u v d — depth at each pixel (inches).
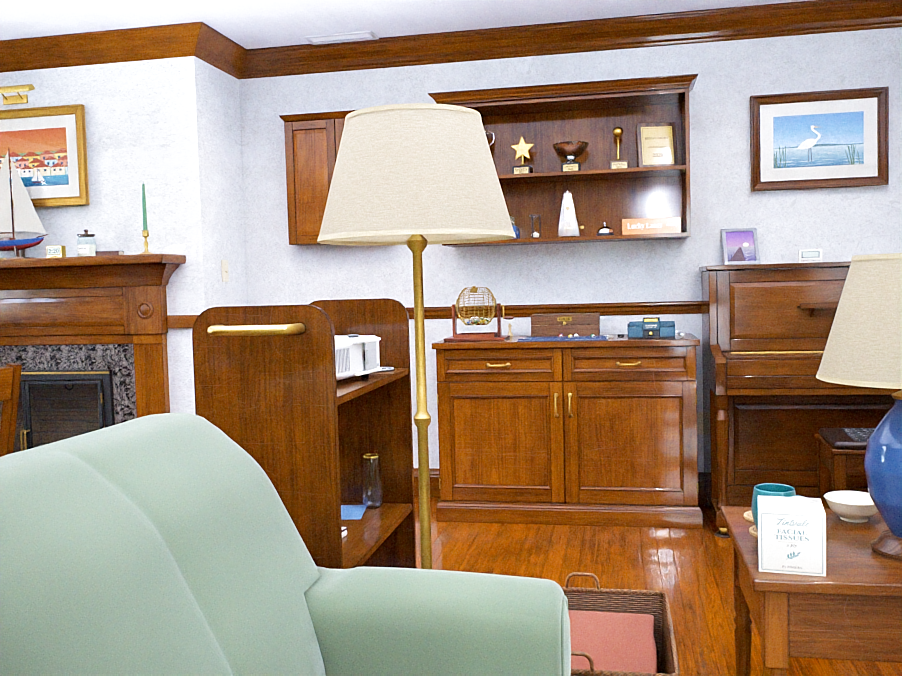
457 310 164.62
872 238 161.22
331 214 64.15
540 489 157.21
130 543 44.73
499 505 158.59
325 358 70.47
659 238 162.39
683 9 160.45
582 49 169.06
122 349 170.30
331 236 63.28
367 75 178.14
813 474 151.81
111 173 169.13
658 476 153.25
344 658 56.96
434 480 179.72
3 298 174.01
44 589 37.96
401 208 60.78
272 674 50.54
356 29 167.25
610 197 169.68
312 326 70.53
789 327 150.57
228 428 72.51
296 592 56.74
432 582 57.83
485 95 162.12
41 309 172.55
